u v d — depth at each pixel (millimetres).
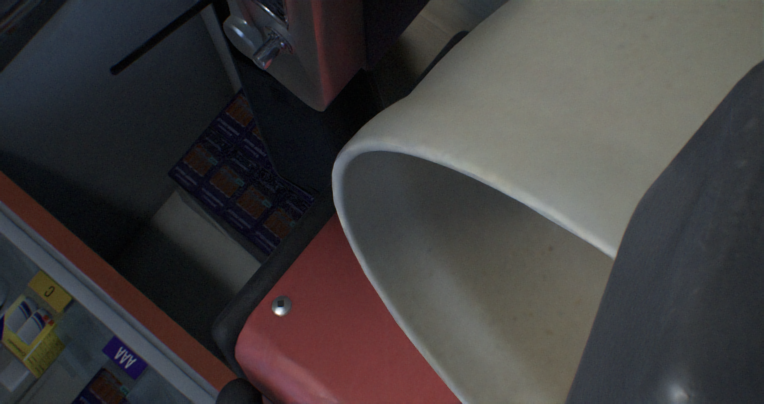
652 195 111
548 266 375
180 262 2687
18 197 2137
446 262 360
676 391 89
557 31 270
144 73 2495
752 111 97
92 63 2379
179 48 2533
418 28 550
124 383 2096
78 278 2140
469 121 262
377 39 426
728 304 91
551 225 372
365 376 468
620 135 248
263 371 479
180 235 2707
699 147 103
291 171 617
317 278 484
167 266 2687
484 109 263
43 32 2274
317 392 470
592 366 106
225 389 483
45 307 2138
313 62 405
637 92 252
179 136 2664
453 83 279
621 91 253
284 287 485
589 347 109
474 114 263
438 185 348
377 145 279
